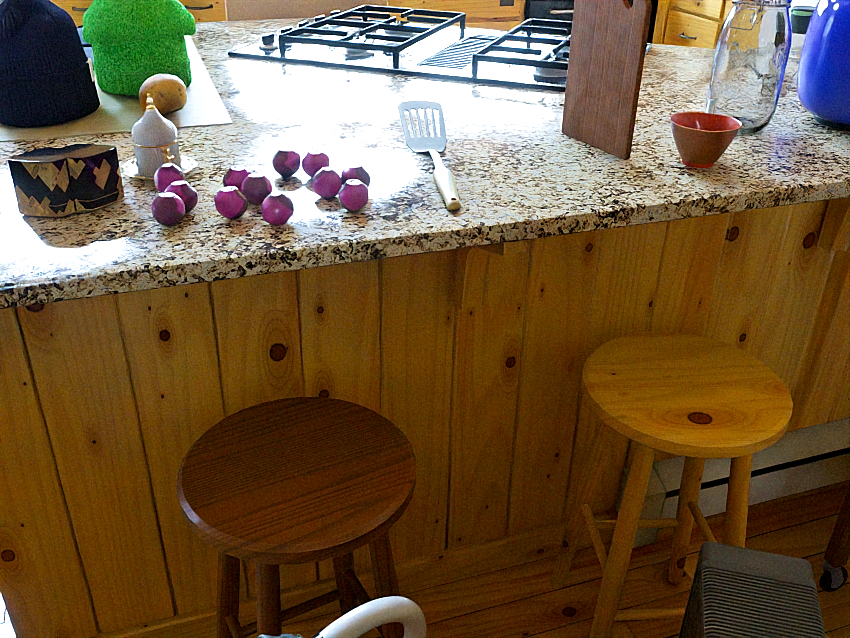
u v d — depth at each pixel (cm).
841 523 163.9
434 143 136.2
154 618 153.5
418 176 124.9
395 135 142.5
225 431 120.9
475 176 125.3
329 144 137.7
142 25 152.5
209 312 127.4
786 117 156.1
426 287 138.2
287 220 107.6
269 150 134.5
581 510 159.1
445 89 170.2
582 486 156.4
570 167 129.6
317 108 156.4
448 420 153.9
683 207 118.5
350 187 109.8
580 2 133.1
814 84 146.7
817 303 172.1
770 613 107.5
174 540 146.3
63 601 144.8
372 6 227.2
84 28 155.4
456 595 171.7
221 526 104.1
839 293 172.5
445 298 140.5
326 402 127.6
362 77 178.0
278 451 117.1
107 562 143.8
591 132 138.1
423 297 139.0
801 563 115.3
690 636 115.9
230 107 156.1
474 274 133.7
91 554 141.9
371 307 136.6
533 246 141.5
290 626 164.2
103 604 148.0
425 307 140.1
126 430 132.5
